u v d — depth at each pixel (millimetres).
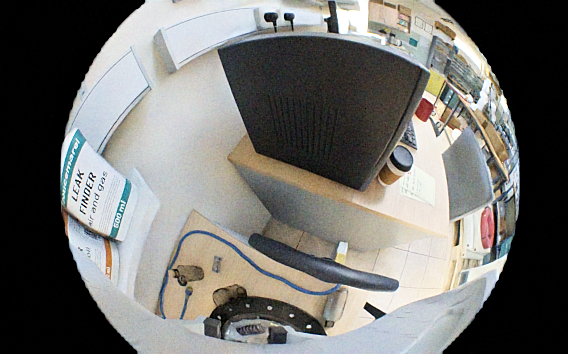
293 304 224
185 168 297
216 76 266
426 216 269
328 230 671
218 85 288
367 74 116
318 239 976
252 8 167
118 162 121
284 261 172
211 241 301
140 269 170
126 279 61
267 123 276
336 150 253
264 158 400
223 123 368
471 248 403
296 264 168
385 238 452
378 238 483
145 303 147
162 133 205
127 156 140
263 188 523
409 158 239
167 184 255
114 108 69
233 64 172
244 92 223
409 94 104
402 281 699
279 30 348
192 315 195
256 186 540
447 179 412
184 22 83
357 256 878
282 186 427
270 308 212
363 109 160
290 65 149
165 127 207
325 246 946
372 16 1295
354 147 225
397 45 1642
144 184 134
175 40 100
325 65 131
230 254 285
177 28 83
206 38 149
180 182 292
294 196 456
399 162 237
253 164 394
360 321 607
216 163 401
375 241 535
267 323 188
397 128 152
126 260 75
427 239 808
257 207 780
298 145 293
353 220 423
